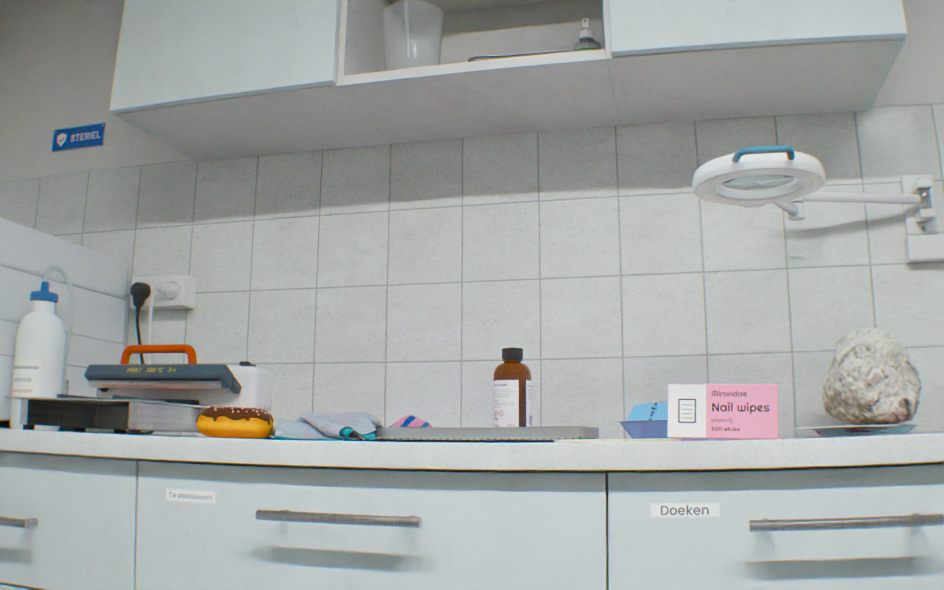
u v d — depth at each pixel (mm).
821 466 848
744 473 885
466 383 1588
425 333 1626
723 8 1271
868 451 839
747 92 1437
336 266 1698
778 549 861
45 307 1410
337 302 1682
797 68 1333
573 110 1537
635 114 1551
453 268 1637
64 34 2019
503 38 1684
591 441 947
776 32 1244
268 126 1616
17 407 1352
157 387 1367
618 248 1566
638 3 1307
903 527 832
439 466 947
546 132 1644
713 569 873
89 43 1990
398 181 1700
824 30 1226
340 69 1436
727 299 1500
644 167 1583
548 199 1617
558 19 1663
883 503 842
